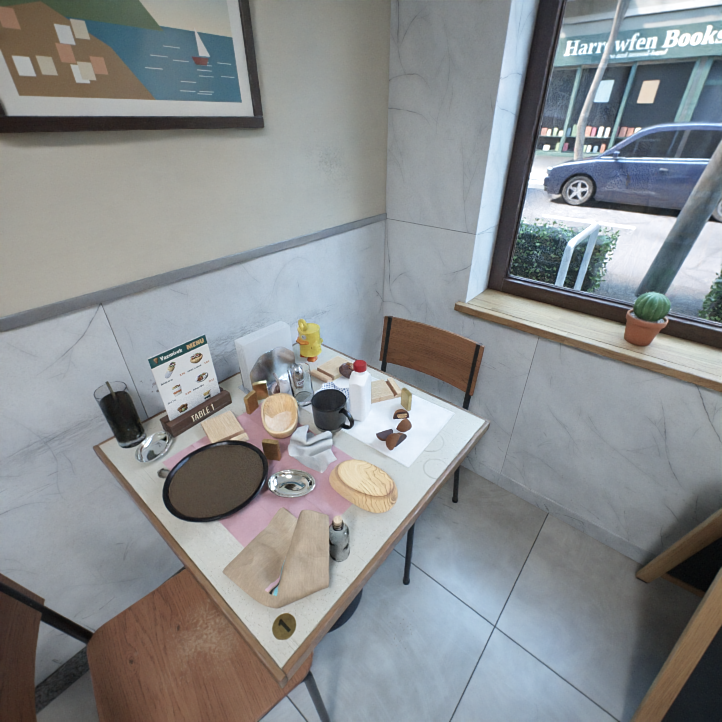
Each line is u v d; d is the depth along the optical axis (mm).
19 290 733
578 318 1340
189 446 928
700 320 1202
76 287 803
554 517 1598
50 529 932
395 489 787
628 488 1347
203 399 1017
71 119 689
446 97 1197
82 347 851
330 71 1103
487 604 1313
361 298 1597
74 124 695
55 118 673
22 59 624
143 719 728
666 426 1182
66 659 1092
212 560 690
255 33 907
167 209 889
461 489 1719
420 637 1229
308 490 801
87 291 821
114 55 711
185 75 811
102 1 674
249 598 635
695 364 1090
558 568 1417
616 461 1334
